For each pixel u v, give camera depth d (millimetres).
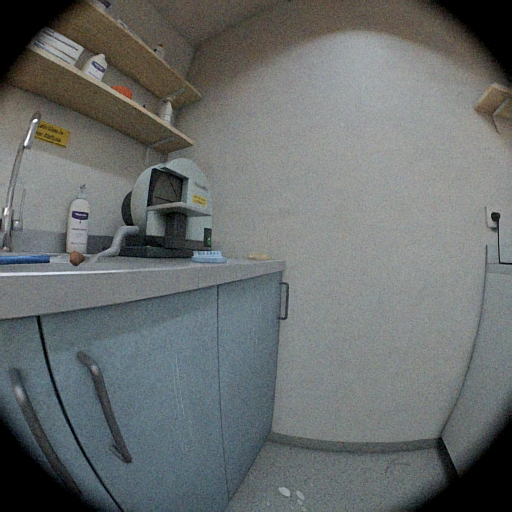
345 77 707
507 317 332
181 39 907
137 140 819
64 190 529
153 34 700
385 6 574
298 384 748
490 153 467
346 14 675
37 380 88
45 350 106
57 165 484
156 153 947
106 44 437
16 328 82
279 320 778
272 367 718
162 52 682
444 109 544
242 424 468
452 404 484
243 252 851
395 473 422
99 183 670
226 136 903
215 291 366
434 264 589
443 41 476
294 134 791
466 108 494
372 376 646
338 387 690
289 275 784
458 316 534
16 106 274
